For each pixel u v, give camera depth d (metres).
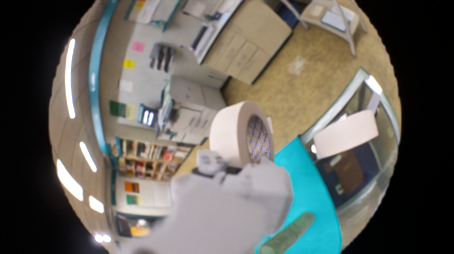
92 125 1.912
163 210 3.550
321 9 0.749
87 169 1.498
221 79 2.383
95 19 0.579
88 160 1.588
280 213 0.053
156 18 1.262
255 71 1.666
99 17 0.658
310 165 0.231
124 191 3.140
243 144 0.134
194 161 3.018
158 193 3.843
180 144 2.864
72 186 0.586
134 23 1.168
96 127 1.701
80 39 0.494
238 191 0.065
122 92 1.881
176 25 1.443
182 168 3.623
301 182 0.236
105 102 1.840
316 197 0.195
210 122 2.092
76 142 1.097
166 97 1.660
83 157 1.368
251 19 1.123
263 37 1.317
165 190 4.085
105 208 2.045
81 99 1.194
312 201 0.199
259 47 1.411
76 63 0.690
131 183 3.525
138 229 2.456
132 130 2.452
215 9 1.408
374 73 0.503
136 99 2.102
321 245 0.118
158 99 2.279
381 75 0.411
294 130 1.250
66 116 0.718
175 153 3.114
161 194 3.883
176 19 1.384
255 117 0.187
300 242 0.169
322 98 1.035
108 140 2.527
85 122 1.501
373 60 0.475
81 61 0.822
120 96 1.916
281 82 1.484
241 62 1.473
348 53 0.758
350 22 0.486
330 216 0.148
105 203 2.274
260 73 1.782
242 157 0.127
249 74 1.679
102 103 1.819
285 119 1.365
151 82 1.986
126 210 2.702
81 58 0.788
